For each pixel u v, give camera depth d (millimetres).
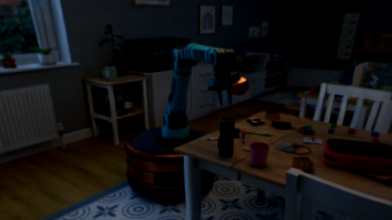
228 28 4635
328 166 1321
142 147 2152
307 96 3346
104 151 3014
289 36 5842
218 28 4467
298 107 3588
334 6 5258
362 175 1246
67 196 2283
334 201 898
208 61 1330
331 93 2180
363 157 1264
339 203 889
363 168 1281
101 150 3036
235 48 4896
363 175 1247
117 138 3128
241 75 4572
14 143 2702
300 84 5498
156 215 2065
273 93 5104
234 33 4775
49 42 2991
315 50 5647
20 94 2631
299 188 967
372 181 1210
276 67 5832
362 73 3227
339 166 1307
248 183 1359
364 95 2054
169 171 2068
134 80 3073
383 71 5007
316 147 1507
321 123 1838
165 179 2089
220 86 1279
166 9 3687
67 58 3022
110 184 2436
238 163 1340
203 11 4128
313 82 5354
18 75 2705
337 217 923
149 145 2185
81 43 3034
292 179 962
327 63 5597
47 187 2402
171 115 2119
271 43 5662
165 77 3350
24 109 2688
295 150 1472
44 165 2743
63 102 3056
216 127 3660
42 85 2733
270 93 5248
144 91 3223
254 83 4678
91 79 3076
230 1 4505
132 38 3443
